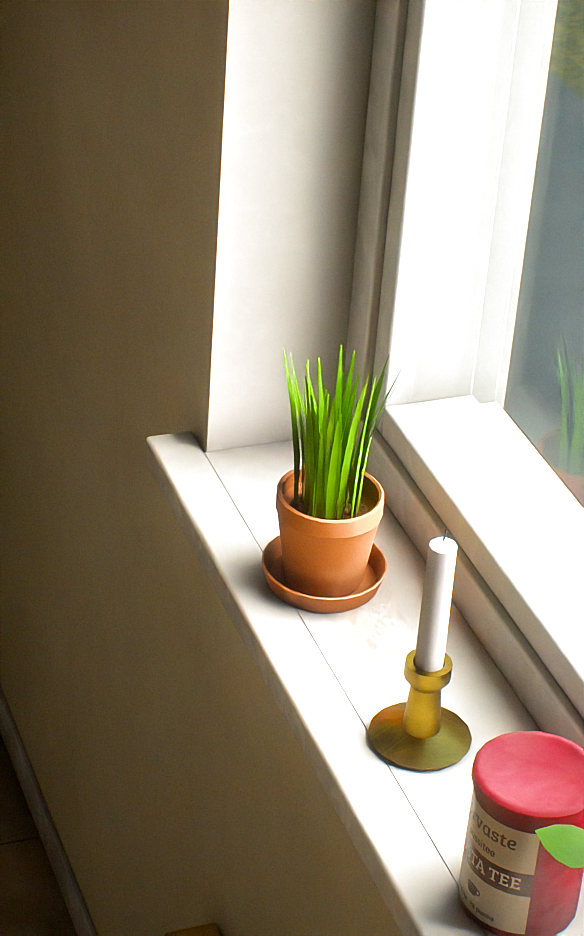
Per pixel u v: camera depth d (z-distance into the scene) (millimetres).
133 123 2001
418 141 1741
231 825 2007
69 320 2332
